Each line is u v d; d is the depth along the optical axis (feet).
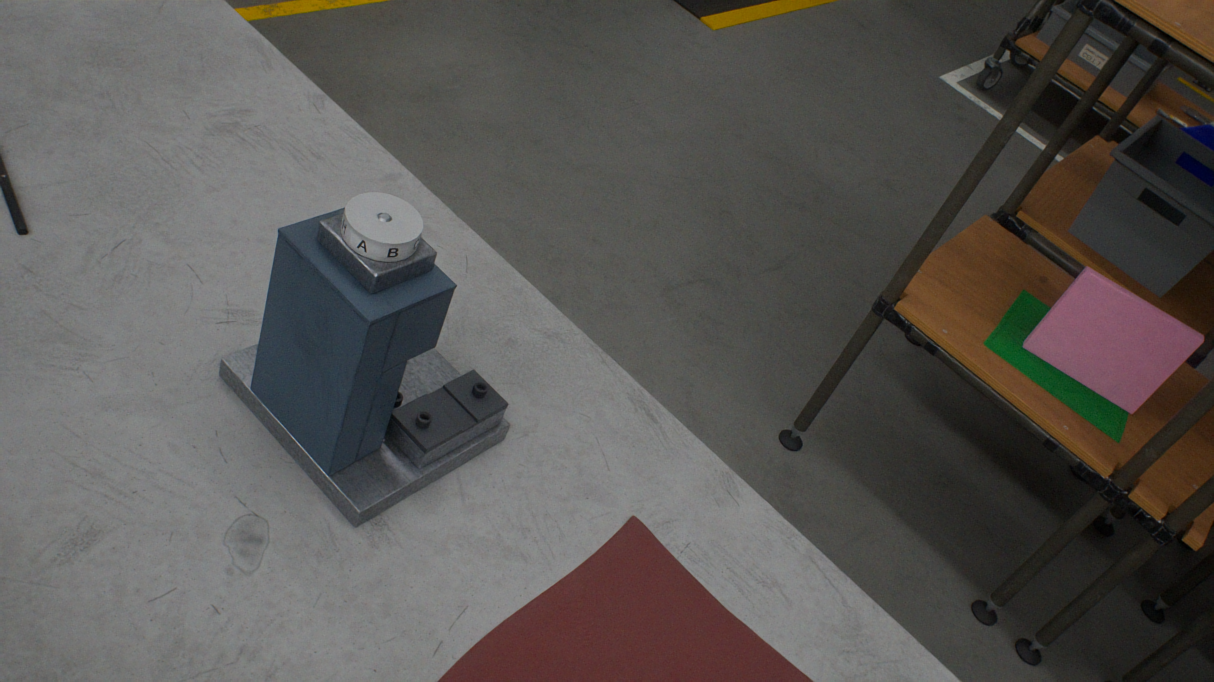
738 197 8.543
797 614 1.946
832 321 7.744
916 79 11.822
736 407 6.660
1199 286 7.298
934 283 6.011
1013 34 11.846
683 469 2.110
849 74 11.228
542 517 1.895
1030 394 5.536
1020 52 11.794
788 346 7.326
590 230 7.471
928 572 6.212
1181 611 6.792
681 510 2.028
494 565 1.785
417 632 1.644
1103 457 5.358
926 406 7.402
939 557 6.339
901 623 5.845
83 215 2.021
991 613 6.085
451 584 1.728
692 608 1.867
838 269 8.298
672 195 8.202
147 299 1.929
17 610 1.452
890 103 11.063
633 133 8.676
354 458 1.764
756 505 2.111
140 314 1.898
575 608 1.779
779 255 8.134
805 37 11.533
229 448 1.762
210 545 1.624
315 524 1.717
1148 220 6.794
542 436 2.037
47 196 2.022
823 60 11.248
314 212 2.267
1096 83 6.529
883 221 9.137
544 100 8.542
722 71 10.147
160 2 2.625
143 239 2.032
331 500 1.755
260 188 2.260
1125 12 4.587
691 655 1.795
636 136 8.658
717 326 7.197
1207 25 4.682
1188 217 6.627
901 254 8.833
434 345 1.712
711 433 6.402
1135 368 5.611
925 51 12.580
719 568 1.958
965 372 5.638
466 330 2.173
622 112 8.863
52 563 1.516
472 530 1.820
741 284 7.665
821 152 9.663
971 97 12.029
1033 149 11.576
